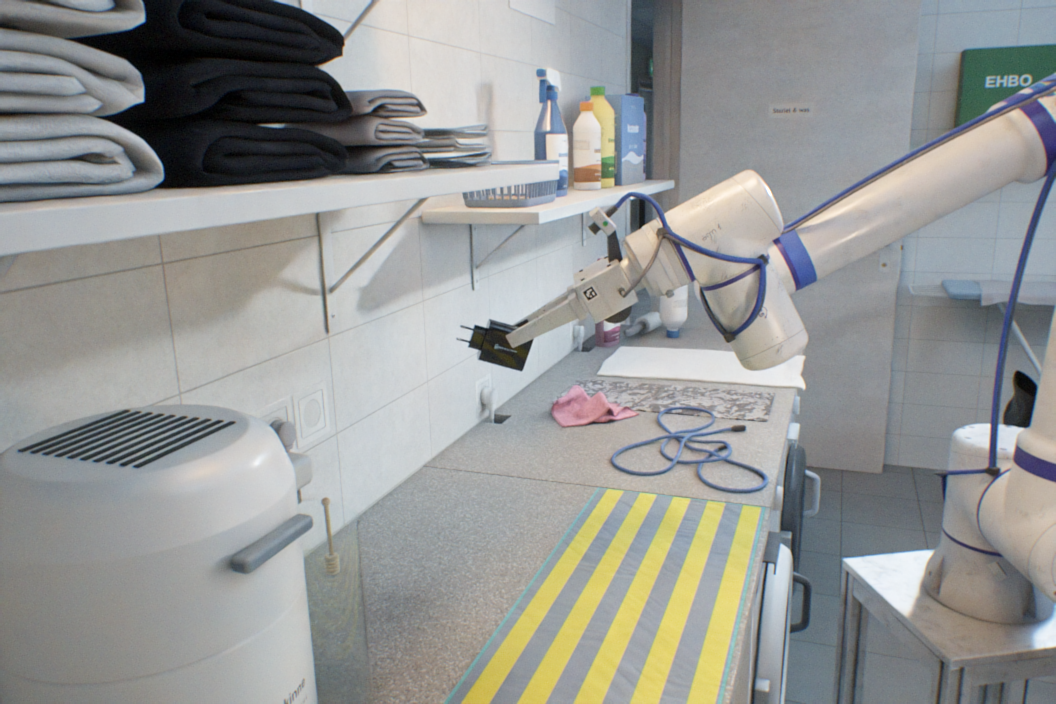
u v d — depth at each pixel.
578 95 2.284
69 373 0.814
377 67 1.308
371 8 1.090
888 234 1.224
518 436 1.680
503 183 1.036
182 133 0.655
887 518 3.317
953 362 3.668
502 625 1.016
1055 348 1.155
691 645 0.967
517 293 1.942
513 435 1.686
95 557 0.538
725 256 1.056
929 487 3.602
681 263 1.113
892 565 1.540
